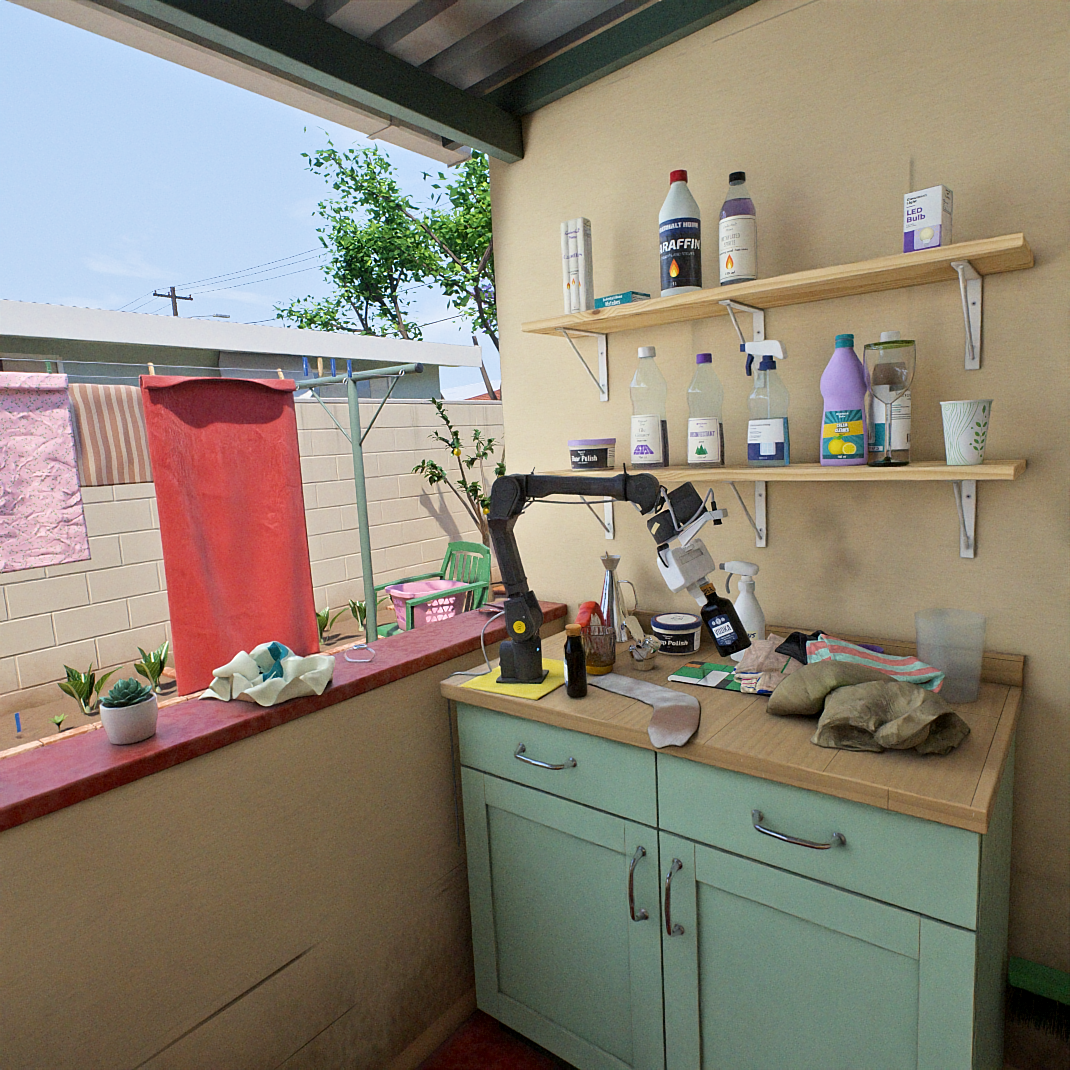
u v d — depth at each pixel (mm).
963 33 1295
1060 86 1224
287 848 1353
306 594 3317
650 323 1693
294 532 3238
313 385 3625
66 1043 1069
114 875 1112
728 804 1211
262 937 1319
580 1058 1505
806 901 1149
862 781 1036
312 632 3356
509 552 1500
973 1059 1044
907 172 1378
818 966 1160
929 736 1118
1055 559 1318
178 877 1191
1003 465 1180
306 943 1395
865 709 1134
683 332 1701
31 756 1151
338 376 3495
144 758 1130
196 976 1223
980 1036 1086
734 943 1250
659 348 1744
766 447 1473
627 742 1278
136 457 3065
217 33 1269
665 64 1639
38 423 2456
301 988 1390
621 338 1804
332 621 4945
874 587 1517
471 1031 1740
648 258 1730
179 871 1192
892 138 1385
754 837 1190
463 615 1943
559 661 1653
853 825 1086
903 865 1049
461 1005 1757
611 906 1408
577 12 1678
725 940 1260
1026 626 1360
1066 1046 1414
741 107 1550
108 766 1098
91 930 1089
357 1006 1501
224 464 2983
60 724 3574
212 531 2968
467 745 1587
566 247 1707
